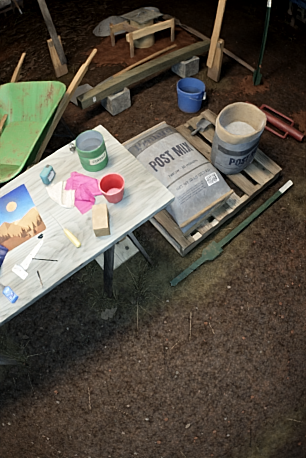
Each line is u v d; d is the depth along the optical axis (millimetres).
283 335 1790
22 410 1599
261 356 1740
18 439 1482
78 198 1373
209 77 2931
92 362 1767
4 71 3199
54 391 1672
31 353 1789
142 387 1692
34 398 1647
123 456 1465
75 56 3169
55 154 1520
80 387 1693
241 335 1812
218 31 2359
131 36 2881
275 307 1880
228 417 1574
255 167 2235
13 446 1445
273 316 1853
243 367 1717
